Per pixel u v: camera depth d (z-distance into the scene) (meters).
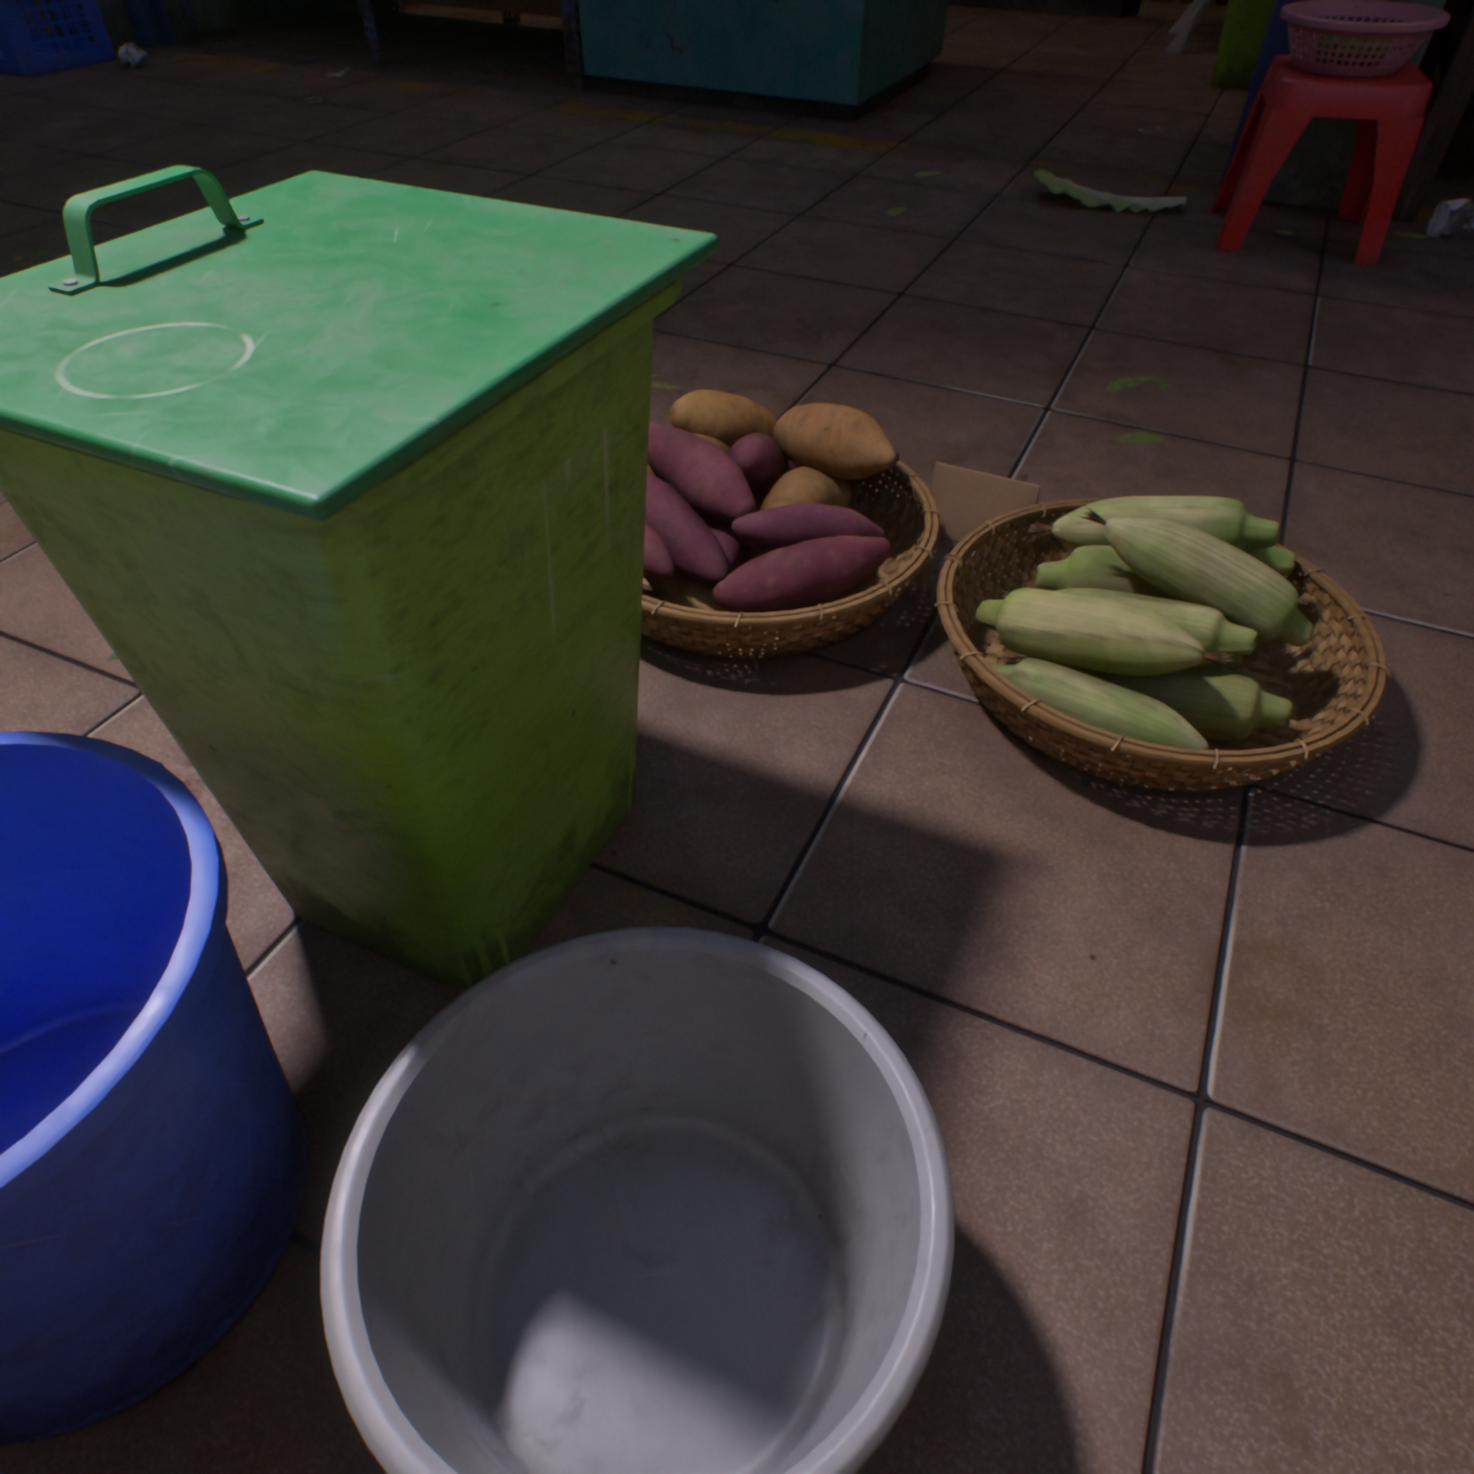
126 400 0.393
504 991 0.507
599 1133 0.599
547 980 0.520
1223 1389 0.512
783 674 0.914
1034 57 3.000
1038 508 0.982
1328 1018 0.665
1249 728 0.815
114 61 2.815
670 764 0.831
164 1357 0.487
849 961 0.696
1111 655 0.790
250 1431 0.496
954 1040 0.652
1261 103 1.802
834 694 0.895
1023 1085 0.630
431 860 0.557
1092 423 1.277
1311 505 1.138
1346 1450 0.494
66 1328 0.418
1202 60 2.978
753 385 1.347
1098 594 0.847
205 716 0.545
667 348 1.433
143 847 0.516
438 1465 0.364
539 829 0.645
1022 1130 0.609
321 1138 0.602
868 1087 0.492
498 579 0.495
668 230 0.544
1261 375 1.389
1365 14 1.680
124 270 0.495
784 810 0.795
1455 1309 0.540
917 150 2.225
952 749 0.846
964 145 2.259
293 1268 0.549
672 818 0.788
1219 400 1.330
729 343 1.447
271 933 0.708
